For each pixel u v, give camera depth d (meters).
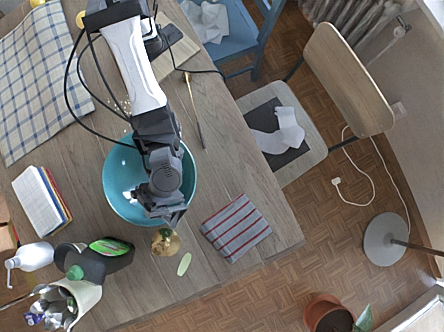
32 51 0.769
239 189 0.745
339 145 0.991
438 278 1.409
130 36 0.375
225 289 1.437
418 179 1.316
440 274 1.370
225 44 1.104
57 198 0.706
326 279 1.442
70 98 0.747
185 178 0.715
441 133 1.019
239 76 1.557
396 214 1.460
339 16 1.153
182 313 1.421
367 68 1.326
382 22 0.931
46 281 0.713
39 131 0.753
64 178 0.746
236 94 1.545
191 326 1.414
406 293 1.428
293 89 1.551
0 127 0.754
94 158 0.752
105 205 0.739
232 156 0.754
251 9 1.606
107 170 0.658
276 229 0.734
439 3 0.655
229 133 0.760
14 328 1.388
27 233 0.728
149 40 0.653
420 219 1.412
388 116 0.694
